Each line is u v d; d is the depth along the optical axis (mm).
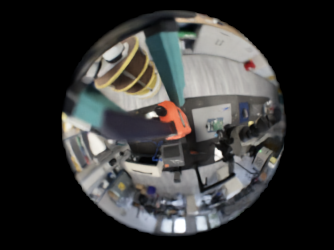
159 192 1876
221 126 451
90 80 755
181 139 505
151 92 971
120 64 268
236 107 439
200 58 946
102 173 211
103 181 736
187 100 459
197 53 911
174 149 274
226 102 439
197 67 1005
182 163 252
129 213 783
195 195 1872
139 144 552
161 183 1683
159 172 425
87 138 884
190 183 1626
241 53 469
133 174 1690
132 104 1216
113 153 373
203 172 1496
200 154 542
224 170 1289
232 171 287
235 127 239
